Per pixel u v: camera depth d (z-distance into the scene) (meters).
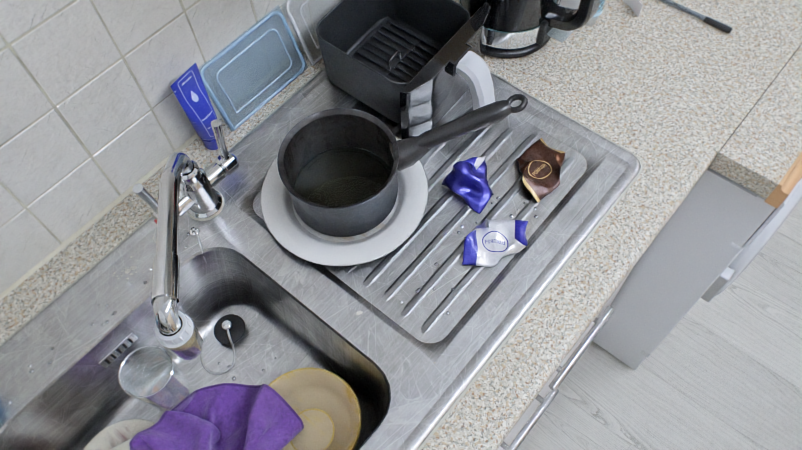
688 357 1.770
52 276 0.931
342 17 1.043
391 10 1.118
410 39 1.098
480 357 0.848
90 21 0.789
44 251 0.934
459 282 0.908
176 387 0.997
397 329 0.874
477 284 0.906
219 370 1.007
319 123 0.938
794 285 1.859
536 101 1.047
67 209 0.923
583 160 0.999
